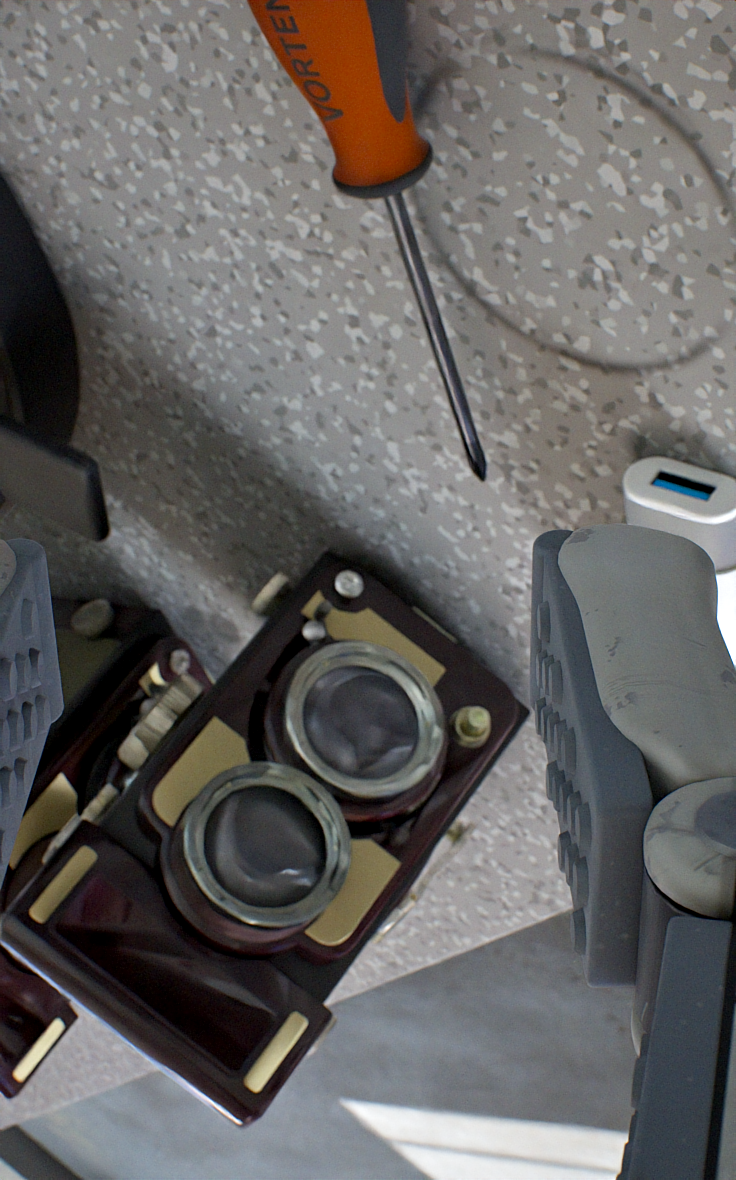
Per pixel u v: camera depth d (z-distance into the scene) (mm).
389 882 410
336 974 406
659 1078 95
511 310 363
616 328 351
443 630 449
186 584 505
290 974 403
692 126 309
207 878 386
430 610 450
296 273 391
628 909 119
